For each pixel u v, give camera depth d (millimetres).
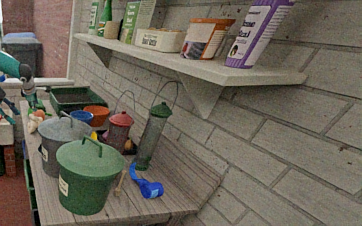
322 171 434
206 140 689
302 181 465
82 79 1802
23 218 1793
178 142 807
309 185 455
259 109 535
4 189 2084
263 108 526
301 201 469
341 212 412
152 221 760
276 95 499
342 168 407
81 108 1278
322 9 416
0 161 2277
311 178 451
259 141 541
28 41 3770
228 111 612
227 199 635
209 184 650
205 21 514
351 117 391
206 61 550
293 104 470
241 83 431
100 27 1119
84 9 1635
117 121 725
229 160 620
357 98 383
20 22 4838
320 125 431
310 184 453
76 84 1973
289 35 468
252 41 446
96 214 676
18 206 1903
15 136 2326
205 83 602
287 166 489
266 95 518
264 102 523
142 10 780
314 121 439
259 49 451
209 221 701
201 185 678
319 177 439
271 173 521
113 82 1272
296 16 454
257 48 449
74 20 1742
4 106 2096
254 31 437
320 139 433
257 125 542
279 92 493
